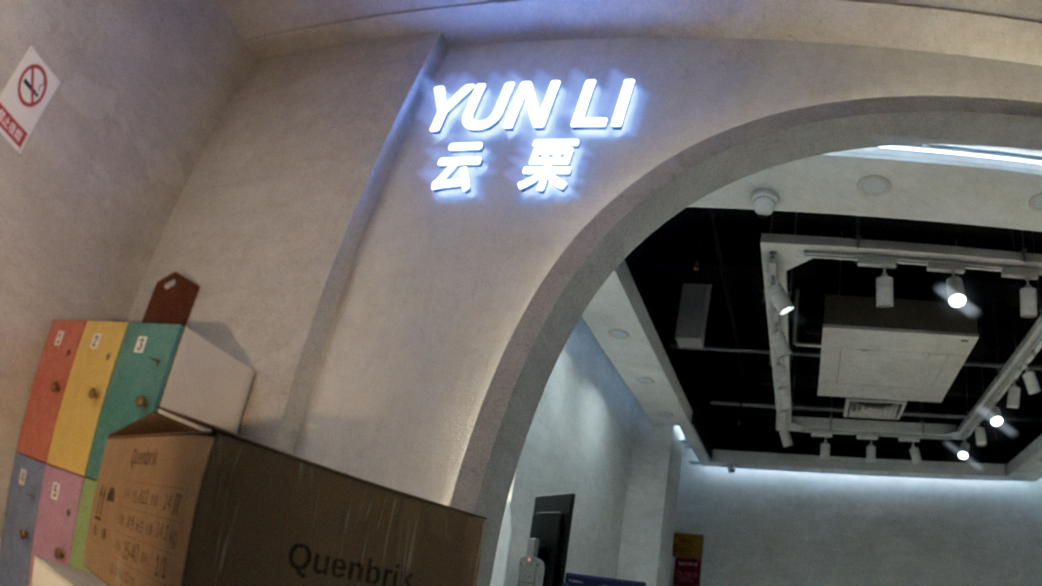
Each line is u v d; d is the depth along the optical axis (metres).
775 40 2.330
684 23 2.250
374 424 1.686
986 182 2.565
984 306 5.581
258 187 1.883
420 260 1.897
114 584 0.761
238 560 0.763
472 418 1.716
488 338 1.810
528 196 2.005
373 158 1.940
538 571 1.888
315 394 1.704
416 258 1.899
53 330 1.243
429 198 1.989
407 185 2.007
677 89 2.208
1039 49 2.295
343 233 1.821
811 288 4.859
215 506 0.738
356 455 1.647
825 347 4.521
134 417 1.183
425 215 1.962
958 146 2.479
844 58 2.309
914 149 2.494
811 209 2.796
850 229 4.612
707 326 6.164
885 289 3.181
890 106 2.133
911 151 2.492
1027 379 4.228
